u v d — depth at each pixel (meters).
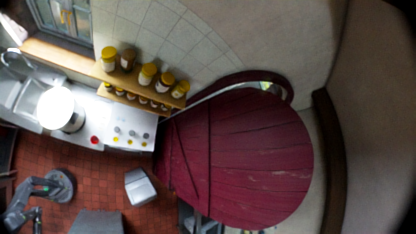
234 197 0.445
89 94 0.700
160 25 0.320
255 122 0.499
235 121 0.599
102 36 0.277
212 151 0.674
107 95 0.530
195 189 0.675
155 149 1.592
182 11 0.270
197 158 0.769
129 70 0.447
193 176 0.747
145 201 0.805
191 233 1.129
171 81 0.521
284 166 0.324
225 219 0.416
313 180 0.666
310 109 0.979
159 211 1.349
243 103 0.585
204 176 0.637
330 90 0.453
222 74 0.647
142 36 0.357
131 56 0.372
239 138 0.548
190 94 0.913
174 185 0.927
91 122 0.685
